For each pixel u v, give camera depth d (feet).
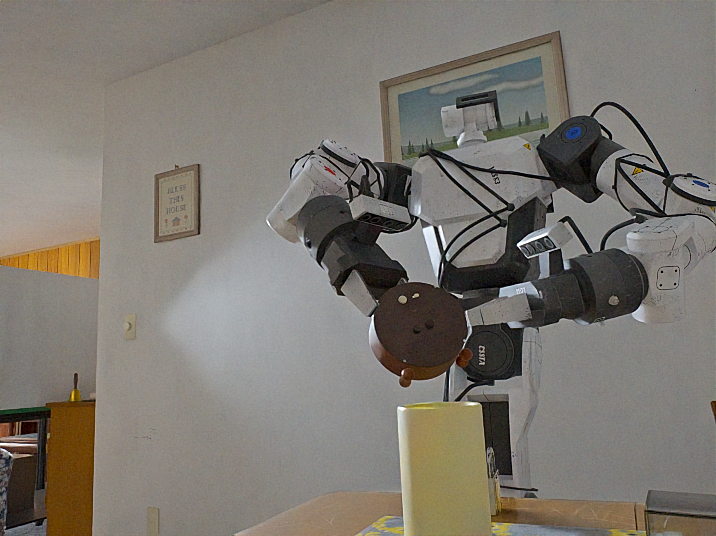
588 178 3.846
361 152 7.143
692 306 5.291
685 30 5.632
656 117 5.649
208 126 8.393
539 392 5.804
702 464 5.089
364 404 6.665
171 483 7.811
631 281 2.313
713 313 5.207
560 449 5.642
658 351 5.368
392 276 2.519
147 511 7.918
